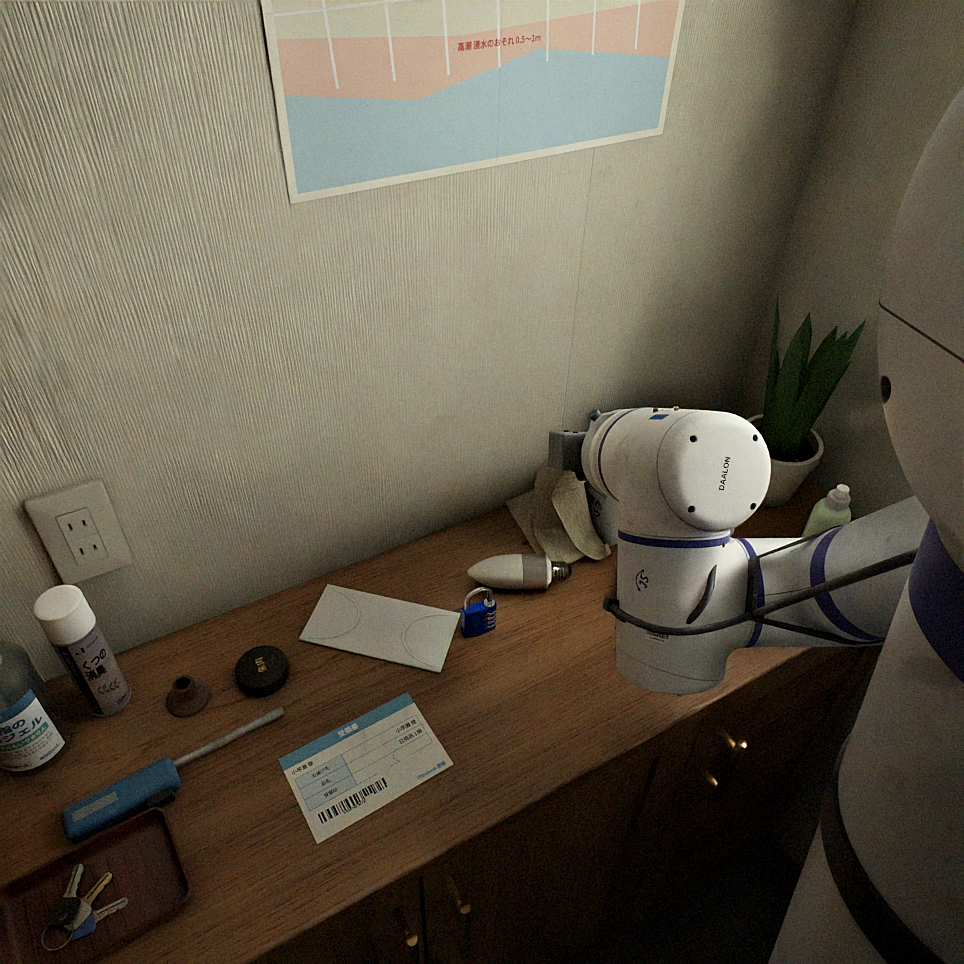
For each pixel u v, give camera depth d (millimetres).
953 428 192
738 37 827
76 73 558
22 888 696
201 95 606
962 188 188
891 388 219
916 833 236
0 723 718
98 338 679
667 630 666
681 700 864
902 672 240
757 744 1112
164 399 745
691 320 1069
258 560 932
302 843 740
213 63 598
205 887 709
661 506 654
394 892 756
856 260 986
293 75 630
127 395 724
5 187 578
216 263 692
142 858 722
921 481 205
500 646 912
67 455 730
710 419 630
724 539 685
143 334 697
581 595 972
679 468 623
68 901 687
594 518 1037
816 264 1041
